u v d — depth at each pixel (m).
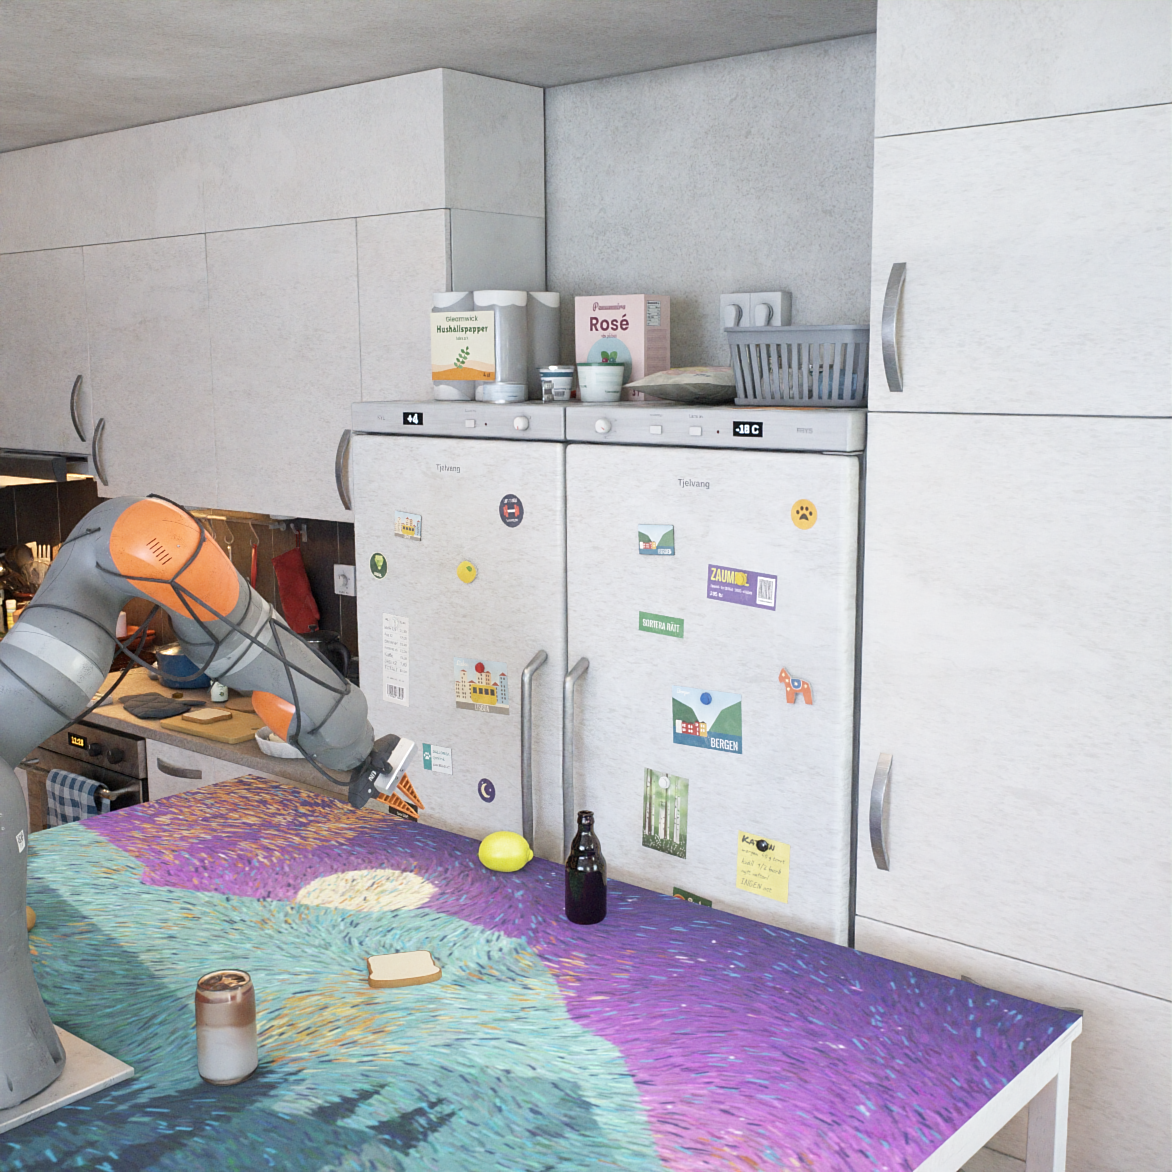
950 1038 1.953
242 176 3.633
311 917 2.393
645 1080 1.845
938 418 2.196
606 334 2.970
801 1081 1.840
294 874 2.594
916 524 2.242
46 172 4.224
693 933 2.315
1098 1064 2.158
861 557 2.331
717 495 2.424
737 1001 2.070
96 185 4.063
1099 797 2.105
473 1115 1.763
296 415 3.609
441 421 2.842
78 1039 1.942
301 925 2.360
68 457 4.787
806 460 2.303
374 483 2.985
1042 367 2.080
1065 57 2.008
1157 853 2.059
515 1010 2.046
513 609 2.769
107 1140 1.712
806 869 2.400
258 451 3.728
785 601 2.361
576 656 2.678
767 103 3.013
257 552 4.337
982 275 2.122
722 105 3.085
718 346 3.169
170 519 1.894
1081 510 2.069
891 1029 1.980
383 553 2.994
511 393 2.882
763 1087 1.825
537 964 2.201
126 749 3.796
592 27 2.774
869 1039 1.952
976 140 2.102
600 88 3.292
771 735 2.413
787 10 2.650
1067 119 2.013
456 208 3.212
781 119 2.996
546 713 2.746
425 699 2.966
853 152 2.898
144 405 4.041
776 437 2.340
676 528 2.489
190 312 3.845
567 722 2.634
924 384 2.204
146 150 3.887
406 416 2.904
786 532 2.343
